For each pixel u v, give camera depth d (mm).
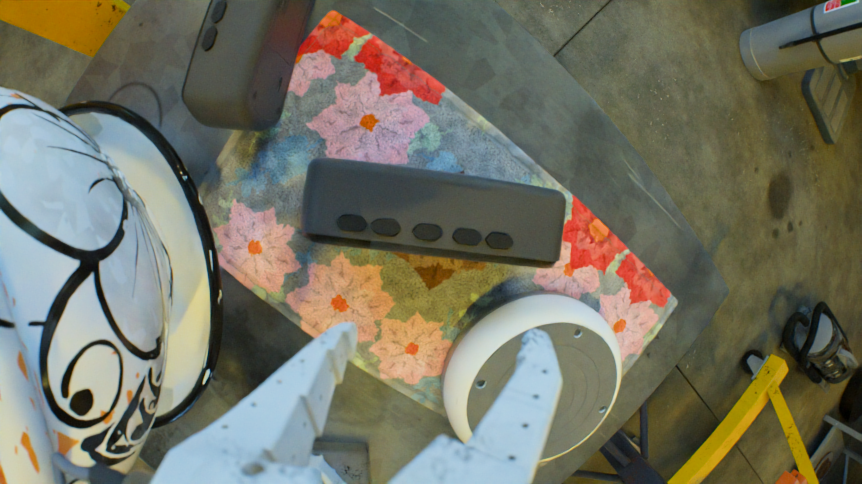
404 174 187
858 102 1124
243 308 252
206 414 259
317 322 255
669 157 1017
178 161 194
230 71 167
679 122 1006
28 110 94
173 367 239
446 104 244
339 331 114
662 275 287
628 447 809
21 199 81
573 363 242
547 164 262
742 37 977
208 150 233
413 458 284
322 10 228
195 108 174
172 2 210
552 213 198
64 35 276
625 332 285
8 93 91
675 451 1206
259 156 234
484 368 234
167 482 53
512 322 237
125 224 135
